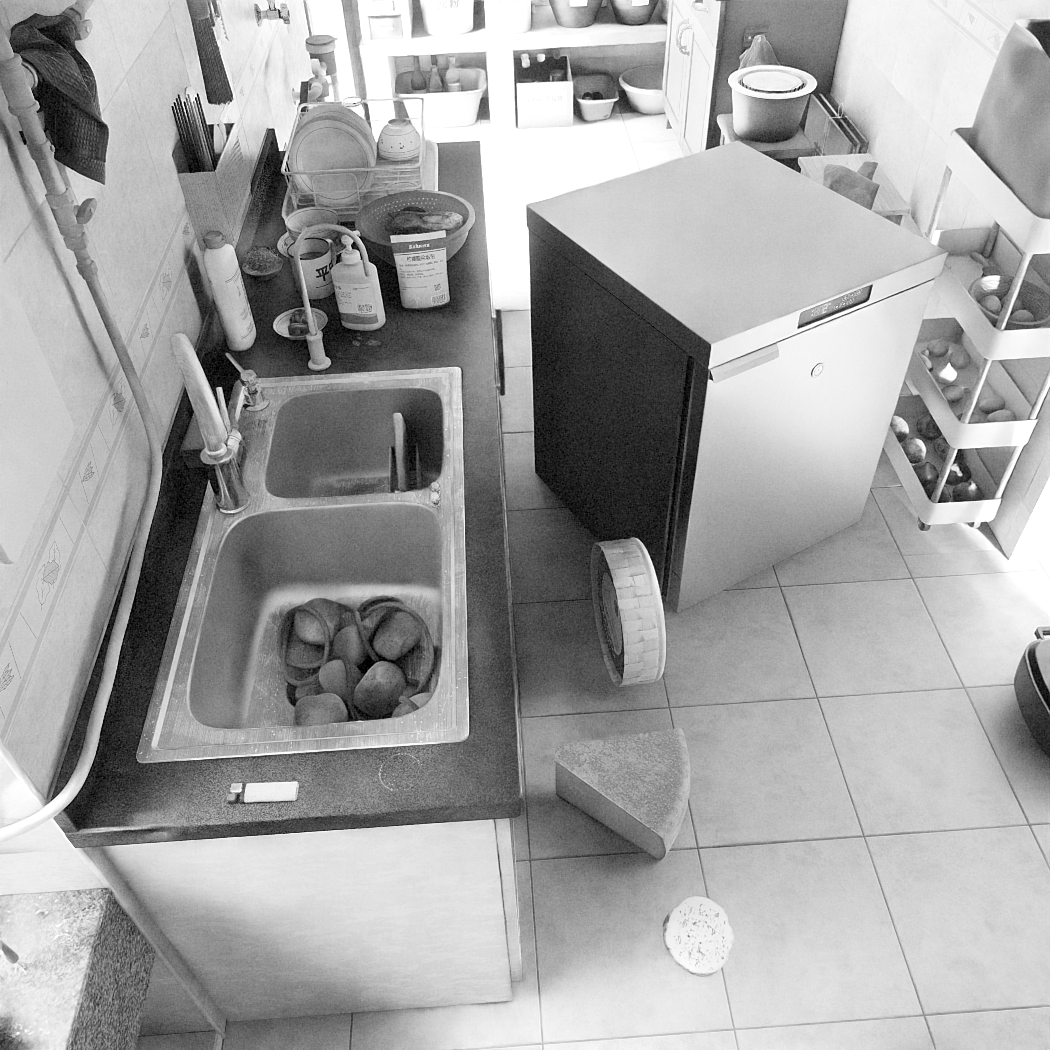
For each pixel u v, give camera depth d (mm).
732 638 2226
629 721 2072
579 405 2241
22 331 1005
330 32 3958
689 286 1829
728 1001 1661
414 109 4298
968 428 2169
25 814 1087
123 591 1257
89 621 1218
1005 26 2240
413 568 1598
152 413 1487
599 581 2184
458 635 1299
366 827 1143
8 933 1177
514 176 4001
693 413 1842
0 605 1007
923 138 2689
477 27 4153
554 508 2557
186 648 1305
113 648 1196
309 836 1211
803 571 2369
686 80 3720
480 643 1292
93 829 1113
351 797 1133
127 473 1373
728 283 1832
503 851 1280
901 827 1879
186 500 1514
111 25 1419
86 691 1183
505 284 3384
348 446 1803
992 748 2001
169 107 1663
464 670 1257
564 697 2122
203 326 1765
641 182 2150
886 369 2055
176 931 1386
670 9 3935
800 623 2252
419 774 1152
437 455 1814
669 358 1826
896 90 2843
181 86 1739
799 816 1902
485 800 1125
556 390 2319
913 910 1762
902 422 2601
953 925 1741
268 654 1542
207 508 1495
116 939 1238
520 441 2761
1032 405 2227
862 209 2029
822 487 2224
